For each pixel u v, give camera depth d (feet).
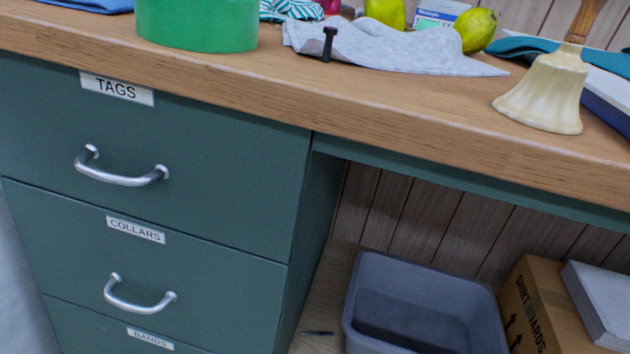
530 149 0.953
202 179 1.430
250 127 1.260
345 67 1.281
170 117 1.322
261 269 1.602
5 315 2.265
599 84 1.295
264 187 1.374
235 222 1.500
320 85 1.050
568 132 1.036
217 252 1.617
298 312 2.781
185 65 1.078
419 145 1.022
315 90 1.020
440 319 3.281
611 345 2.274
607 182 0.946
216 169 1.388
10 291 2.240
